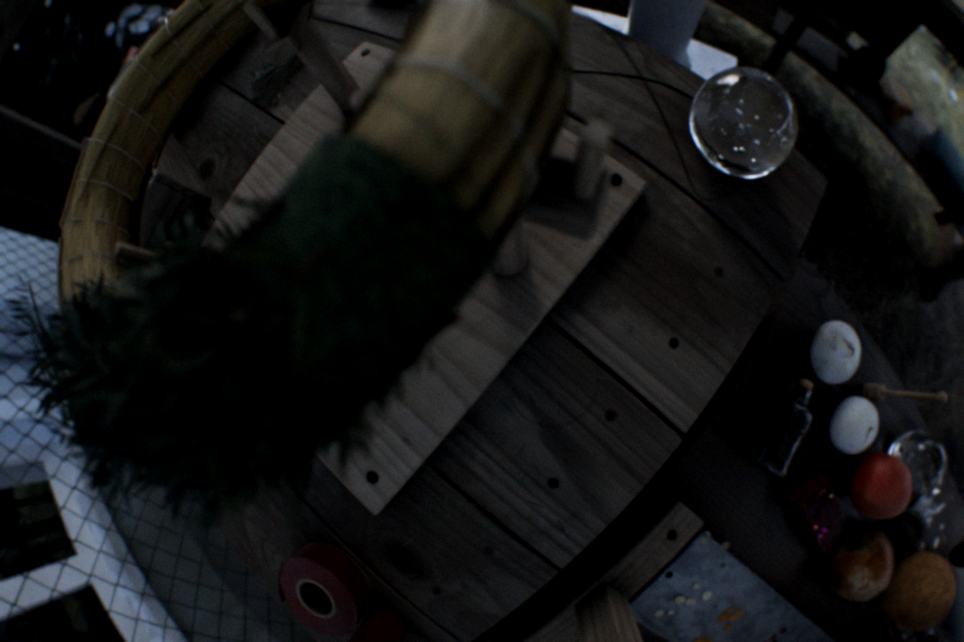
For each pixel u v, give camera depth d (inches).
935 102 26.42
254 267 2.12
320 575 7.91
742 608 9.63
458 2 2.25
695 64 18.30
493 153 2.42
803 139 34.98
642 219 8.17
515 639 10.99
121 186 4.56
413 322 2.65
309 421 2.75
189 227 2.25
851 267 32.71
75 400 2.33
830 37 23.72
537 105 2.59
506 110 2.28
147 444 2.01
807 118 34.84
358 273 2.19
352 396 2.81
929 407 27.23
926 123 19.74
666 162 8.14
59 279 3.42
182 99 5.33
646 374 7.90
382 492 8.32
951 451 24.62
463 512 8.39
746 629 9.41
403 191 2.13
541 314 7.98
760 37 36.74
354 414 2.94
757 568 9.87
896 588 6.35
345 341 2.32
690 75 8.14
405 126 2.21
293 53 5.69
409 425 8.33
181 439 2.44
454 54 2.21
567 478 8.03
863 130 32.24
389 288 2.28
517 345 8.04
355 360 2.51
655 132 8.25
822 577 8.99
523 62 2.35
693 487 10.85
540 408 8.28
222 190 10.99
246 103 11.27
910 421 8.63
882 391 8.42
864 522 8.79
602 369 8.11
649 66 8.39
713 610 9.91
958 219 18.53
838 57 23.53
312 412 2.67
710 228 7.82
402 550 8.59
